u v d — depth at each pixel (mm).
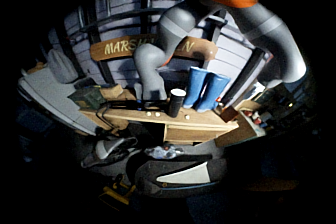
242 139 679
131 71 585
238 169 783
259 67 353
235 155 1010
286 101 412
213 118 456
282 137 1256
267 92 463
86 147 835
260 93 507
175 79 660
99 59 357
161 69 575
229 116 398
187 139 726
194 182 534
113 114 395
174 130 508
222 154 1049
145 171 606
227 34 231
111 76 599
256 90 184
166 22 104
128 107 435
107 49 303
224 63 445
